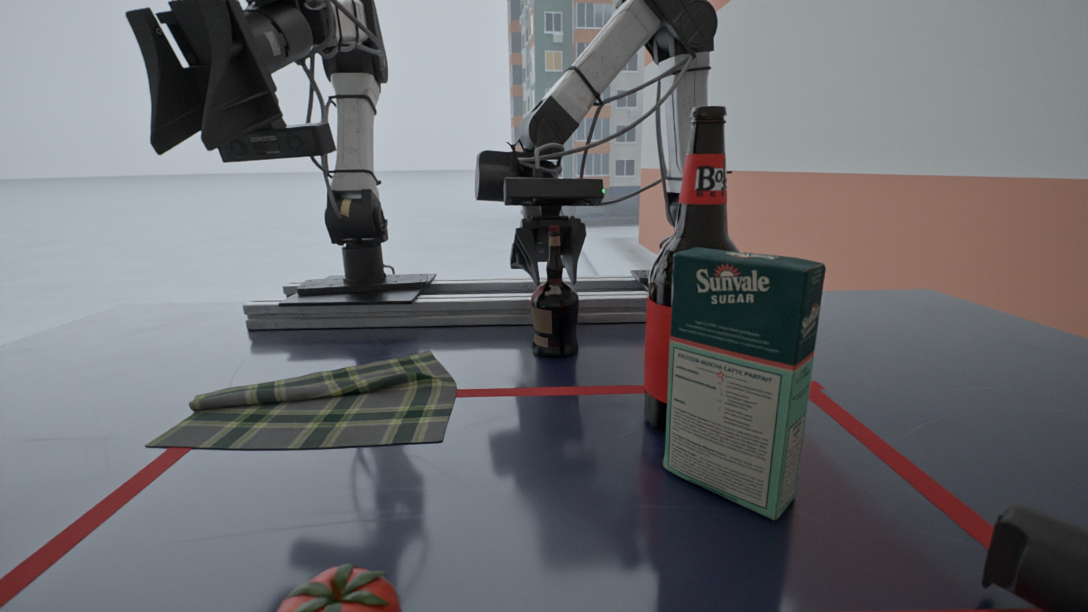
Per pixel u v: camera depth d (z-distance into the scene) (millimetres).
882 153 2835
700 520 352
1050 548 250
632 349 677
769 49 4059
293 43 527
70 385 589
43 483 405
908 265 2669
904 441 446
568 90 702
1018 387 548
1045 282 1974
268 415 508
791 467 348
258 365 641
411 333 755
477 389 562
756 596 289
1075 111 1851
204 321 831
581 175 774
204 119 424
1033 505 362
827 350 663
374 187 799
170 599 293
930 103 2497
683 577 303
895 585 296
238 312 880
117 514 367
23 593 299
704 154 409
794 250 3773
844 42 3135
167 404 538
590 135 745
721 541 332
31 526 356
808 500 371
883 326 755
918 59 2564
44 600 294
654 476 402
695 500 372
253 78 460
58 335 771
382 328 781
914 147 2606
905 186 2674
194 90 478
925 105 2528
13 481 408
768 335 325
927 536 334
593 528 345
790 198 3809
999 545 270
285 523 355
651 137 7696
